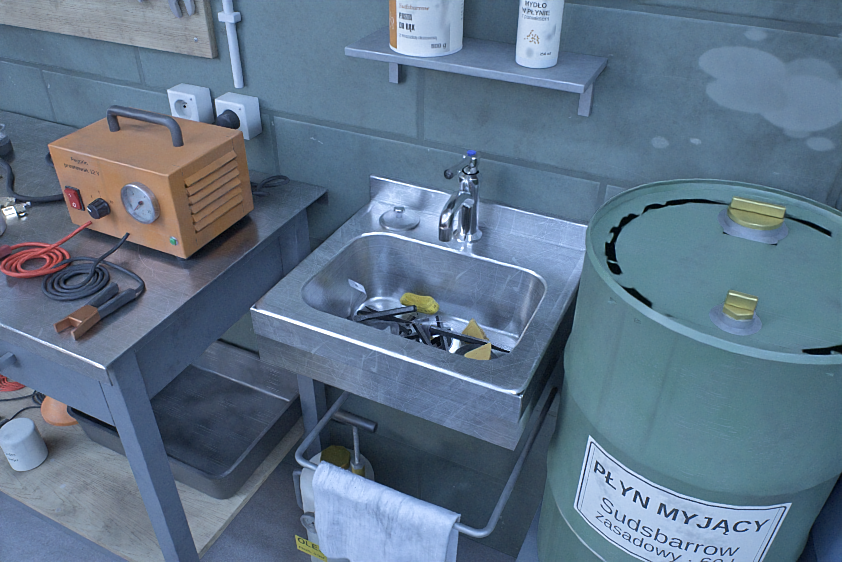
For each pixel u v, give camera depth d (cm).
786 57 83.9
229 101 121.8
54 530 167.8
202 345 114.7
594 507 84.9
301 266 105.5
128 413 96.8
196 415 158.1
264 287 127.0
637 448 75.0
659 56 90.5
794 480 71.1
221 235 111.6
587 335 77.8
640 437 74.1
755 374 63.2
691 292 71.9
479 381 85.4
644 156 98.5
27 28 140.9
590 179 104.1
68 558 161.7
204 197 104.2
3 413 158.5
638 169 99.9
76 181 106.0
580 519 88.6
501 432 88.5
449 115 108.8
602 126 98.9
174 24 120.9
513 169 108.9
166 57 128.3
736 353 62.4
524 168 107.9
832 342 65.4
